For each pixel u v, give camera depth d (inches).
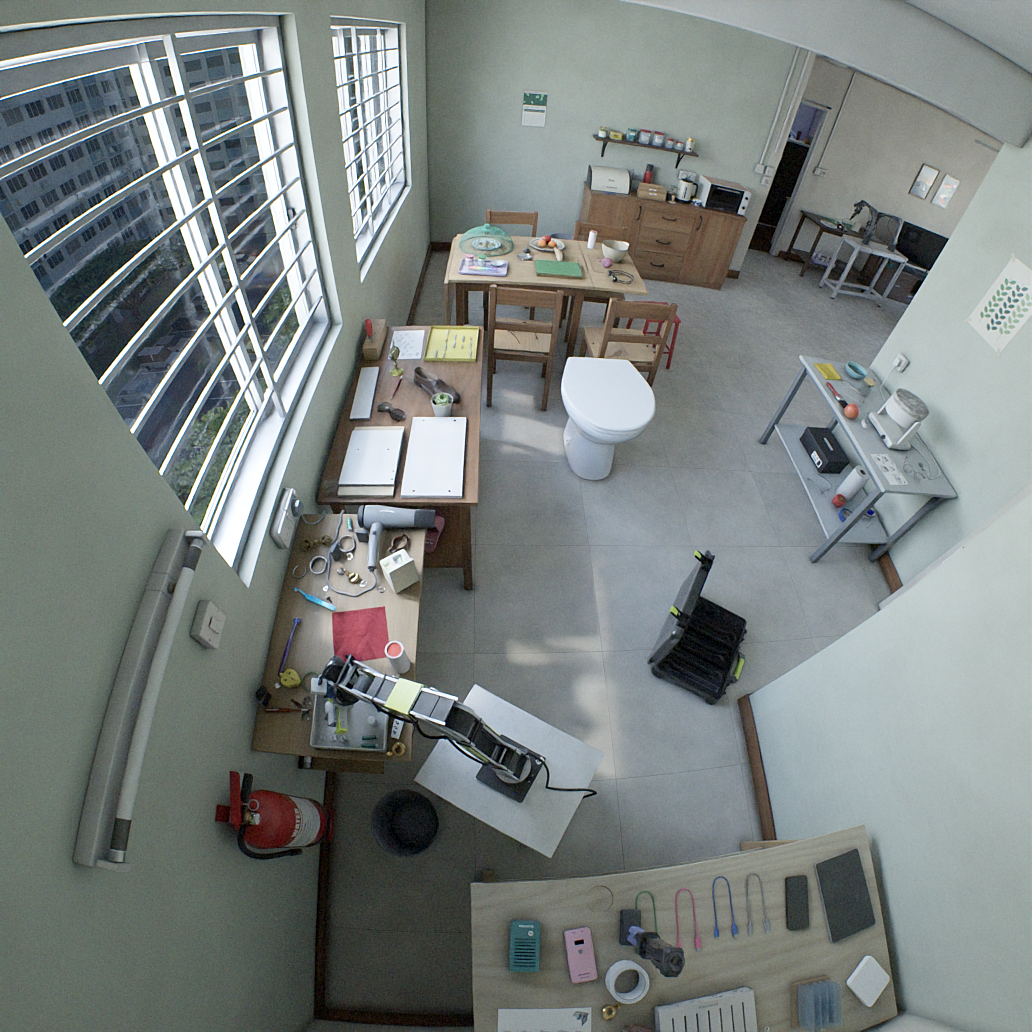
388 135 107.65
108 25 16.72
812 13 42.53
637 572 97.25
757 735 75.16
